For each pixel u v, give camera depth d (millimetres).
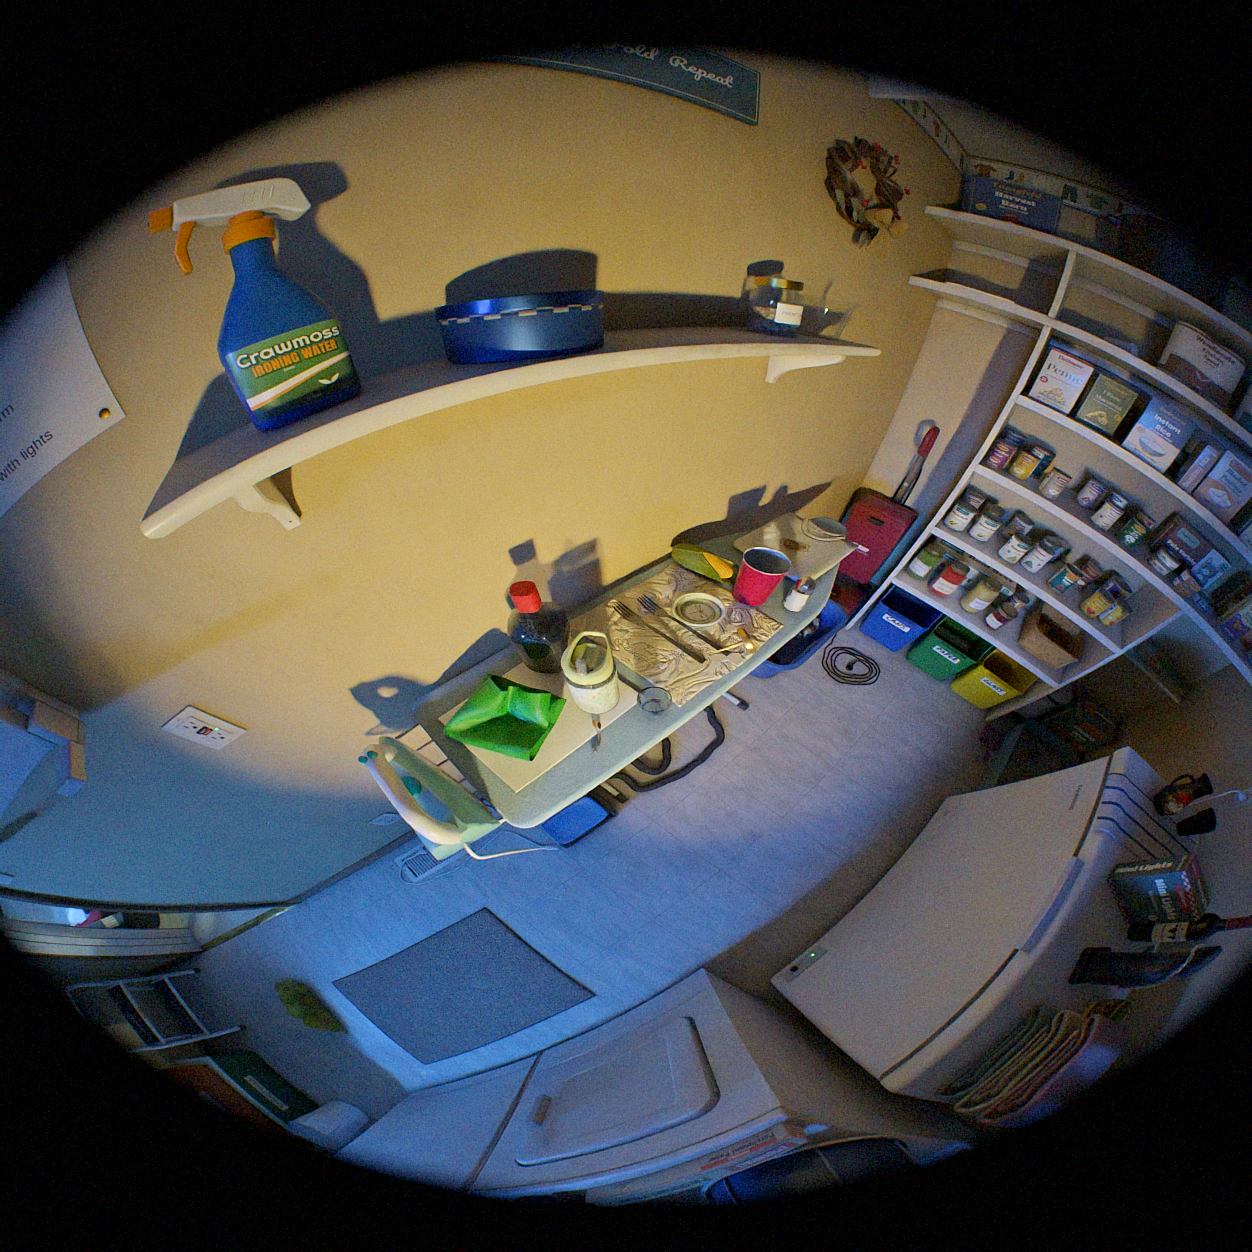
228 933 670
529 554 601
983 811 909
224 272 82
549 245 225
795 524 951
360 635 480
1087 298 339
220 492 142
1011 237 269
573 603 789
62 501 106
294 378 153
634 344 276
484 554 538
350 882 983
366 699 570
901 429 1221
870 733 1436
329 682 490
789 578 836
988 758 1264
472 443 392
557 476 516
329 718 533
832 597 1804
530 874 1088
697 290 367
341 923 858
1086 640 1052
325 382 172
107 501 146
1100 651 913
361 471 328
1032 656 1141
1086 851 415
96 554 159
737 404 628
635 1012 698
